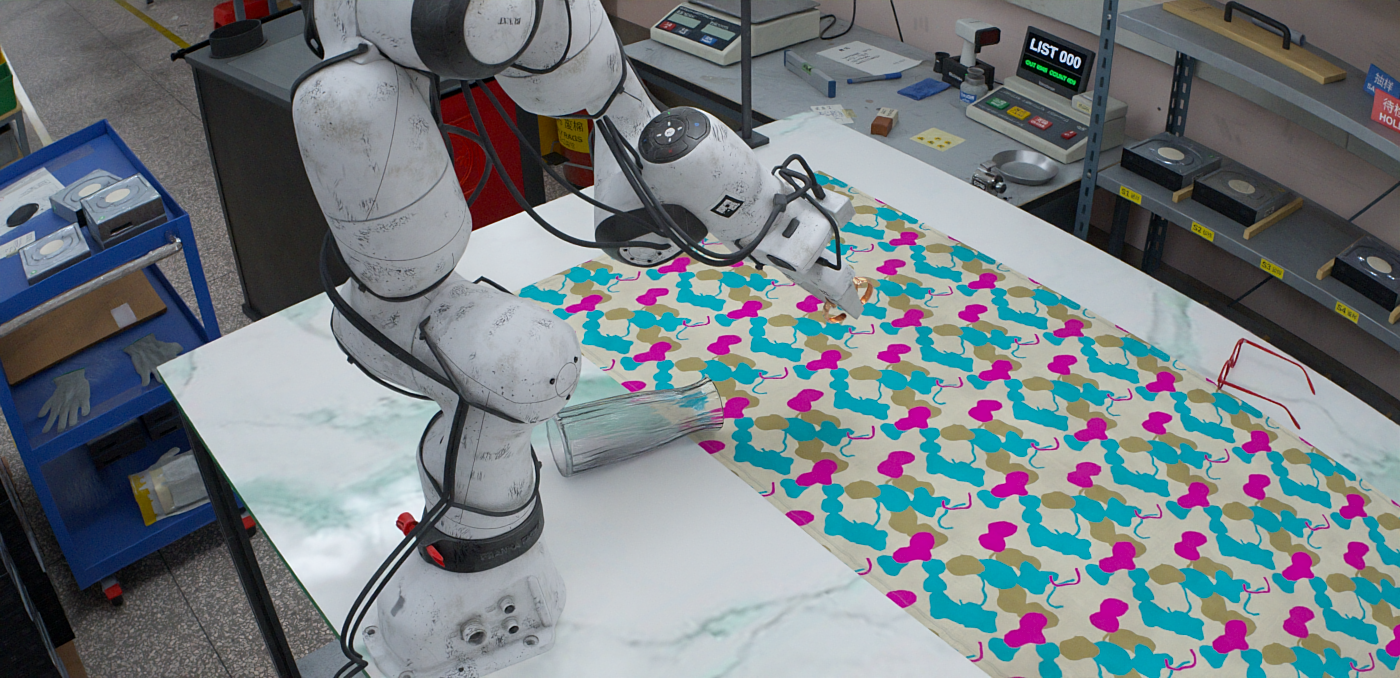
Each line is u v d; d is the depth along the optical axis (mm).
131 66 5433
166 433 2793
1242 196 2043
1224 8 2054
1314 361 2294
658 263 1177
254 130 2766
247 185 2972
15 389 2394
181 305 2580
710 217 1135
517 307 1000
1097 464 1424
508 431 1037
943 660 1202
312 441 1496
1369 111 1699
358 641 1239
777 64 2753
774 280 1750
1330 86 1767
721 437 1478
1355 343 2264
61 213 2273
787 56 2711
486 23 773
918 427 1484
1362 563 1279
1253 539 1317
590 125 3711
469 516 1127
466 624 1176
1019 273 1762
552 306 1713
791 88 2635
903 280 1747
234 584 2586
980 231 1861
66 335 2523
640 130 1171
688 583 1294
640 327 1665
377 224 876
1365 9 1827
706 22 2795
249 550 1876
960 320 1665
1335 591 1247
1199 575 1277
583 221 1906
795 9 2777
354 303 991
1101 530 1337
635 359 1607
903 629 1235
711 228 1157
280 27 2963
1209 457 1431
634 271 1780
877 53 2803
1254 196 2046
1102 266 1782
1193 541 1318
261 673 2389
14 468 2931
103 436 2668
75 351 2468
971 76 2517
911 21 2899
